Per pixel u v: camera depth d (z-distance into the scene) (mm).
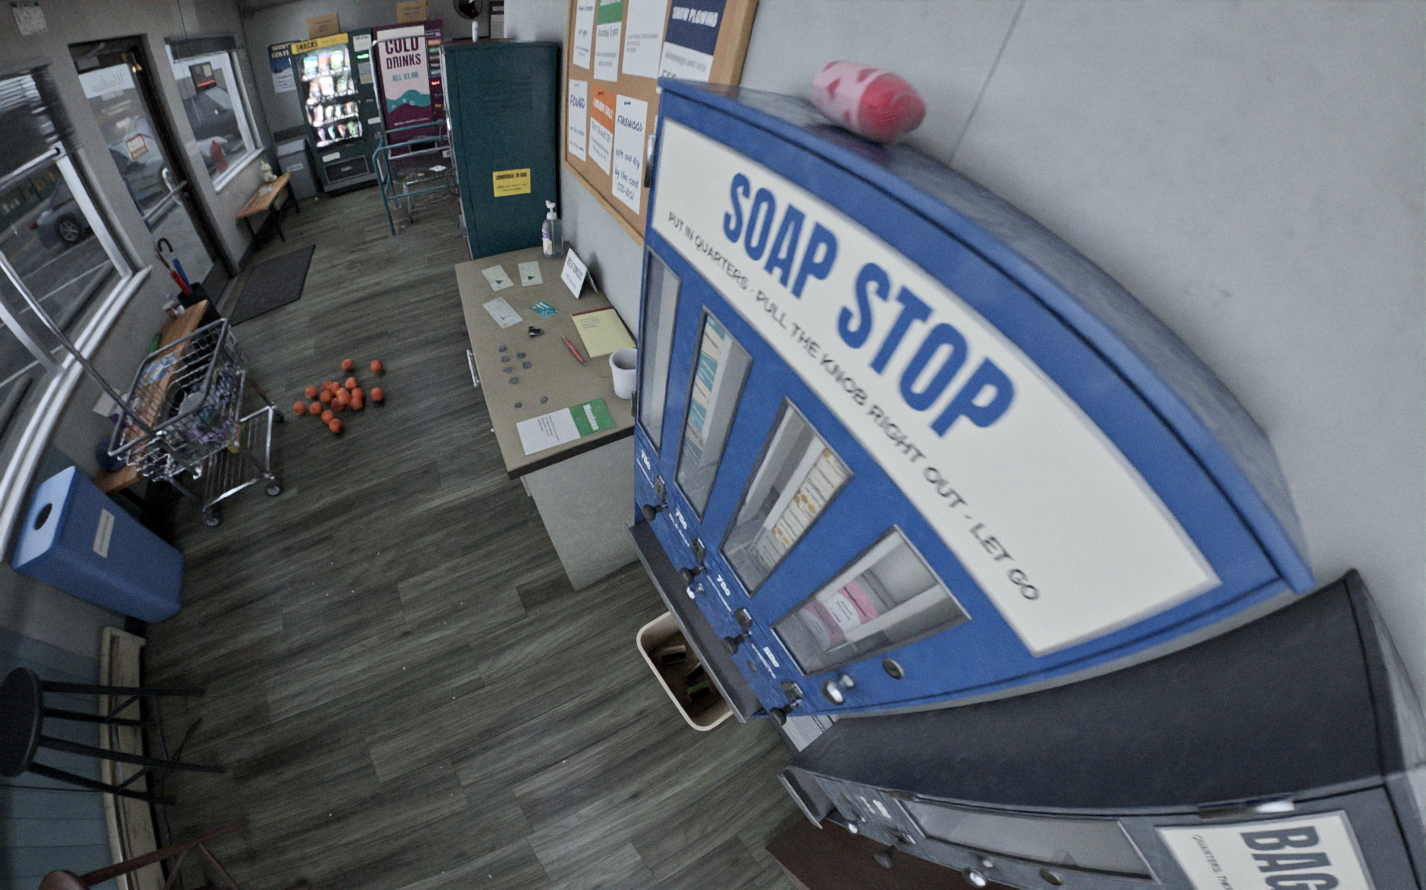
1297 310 123
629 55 609
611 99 727
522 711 1168
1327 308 105
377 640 1141
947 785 345
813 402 315
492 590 1401
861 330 251
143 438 634
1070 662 188
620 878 894
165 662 668
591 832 974
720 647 909
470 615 1318
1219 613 110
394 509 1466
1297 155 89
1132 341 132
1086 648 176
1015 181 262
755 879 966
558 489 923
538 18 970
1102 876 165
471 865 790
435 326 2177
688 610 949
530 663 1280
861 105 229
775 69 400
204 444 873
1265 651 146
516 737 1108
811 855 862
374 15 2264
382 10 2277
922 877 545
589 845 944
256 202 2076
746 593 565
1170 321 204
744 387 390
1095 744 235
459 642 1246
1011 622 217
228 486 1208
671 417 572
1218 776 113
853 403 280
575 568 1319
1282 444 150
